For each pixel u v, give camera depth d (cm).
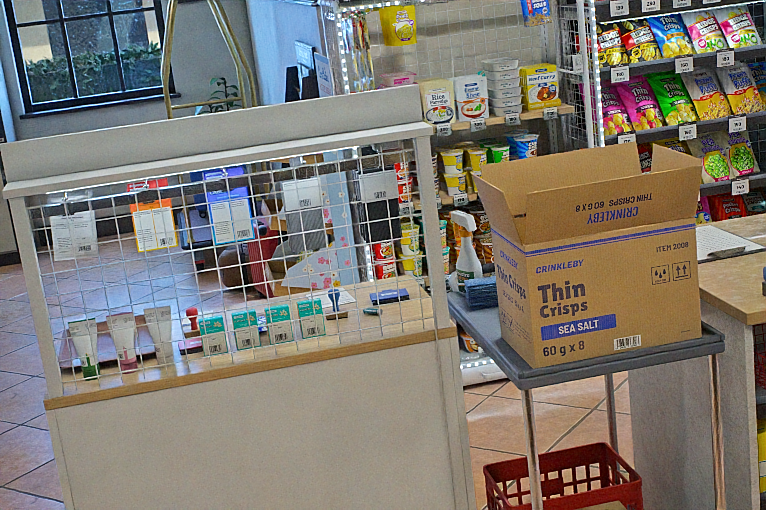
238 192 267.1
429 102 463.1
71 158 257.4
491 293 300.2
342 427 274.3
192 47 836.8
